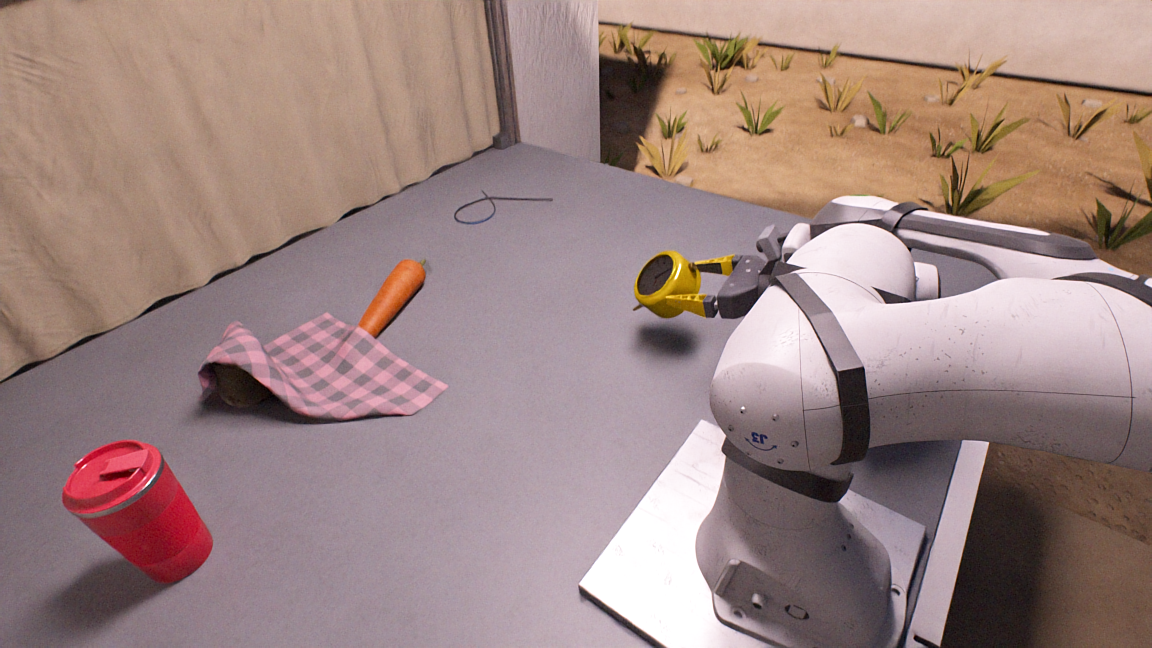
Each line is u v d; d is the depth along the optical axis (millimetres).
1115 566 1417
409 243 1277
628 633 617
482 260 1212
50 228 946
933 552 681
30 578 688
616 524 719
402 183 1496
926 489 745
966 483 753
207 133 1098
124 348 1021
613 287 1120
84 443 851
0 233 908
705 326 1018
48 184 929
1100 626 1310
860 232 482
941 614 625
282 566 690
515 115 1669
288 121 1198
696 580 646
